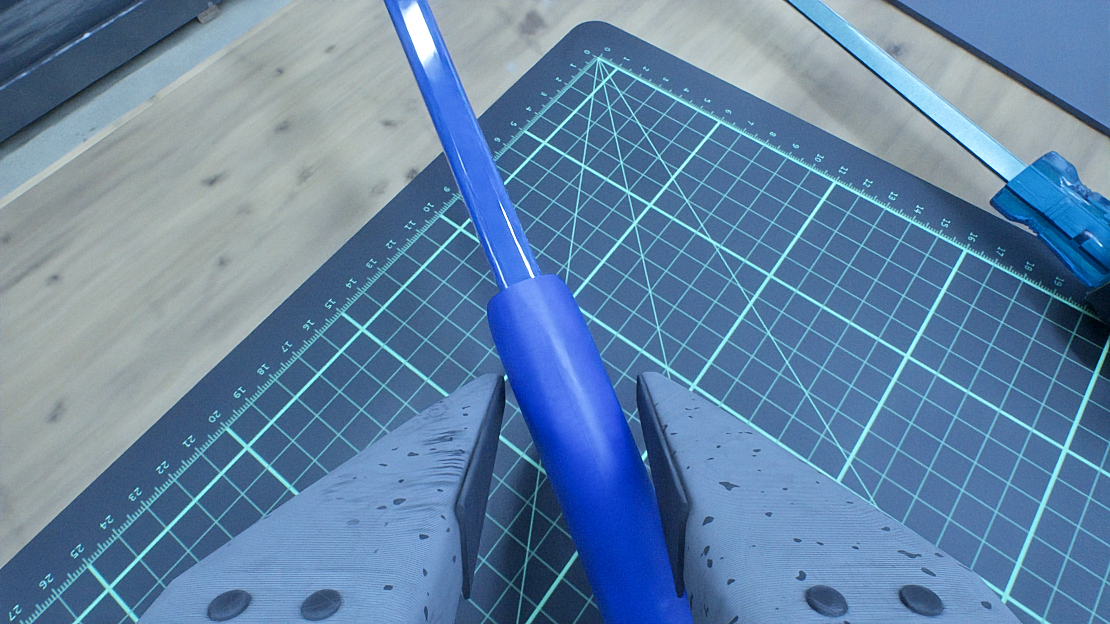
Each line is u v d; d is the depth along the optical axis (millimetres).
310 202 231
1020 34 257
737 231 218
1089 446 182
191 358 204
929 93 216
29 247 225
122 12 1159
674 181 228
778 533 84
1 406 198
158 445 188
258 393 195
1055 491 177
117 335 208
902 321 201
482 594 168
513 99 248
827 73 255
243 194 234
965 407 188
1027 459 181
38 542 177
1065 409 187
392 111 251
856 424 186
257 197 233
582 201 225
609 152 235
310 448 187
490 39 268
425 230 221
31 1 1053
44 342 208
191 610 71
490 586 169
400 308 207
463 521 95
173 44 1275
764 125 239
